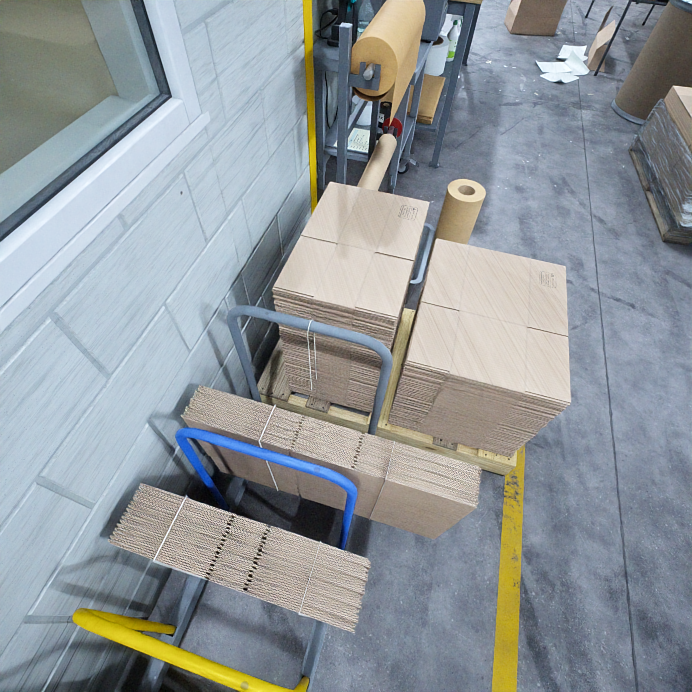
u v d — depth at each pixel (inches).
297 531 54.39
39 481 26.89
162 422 39.87
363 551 53.27
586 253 88.29
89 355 28.37
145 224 30.27
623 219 95.60
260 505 56.13
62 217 23.29
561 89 134.49
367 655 47.05
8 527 25.17
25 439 24.71
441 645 47.82
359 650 47.29
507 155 110.00
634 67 118.89
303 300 42.32
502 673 46.50
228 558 32.89
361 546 53.60
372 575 51.72
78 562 32.68
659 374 70.82
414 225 48.57
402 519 46.87
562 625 49.35
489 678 46.22
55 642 32.51
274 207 53.57
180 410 42.79
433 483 37.02
